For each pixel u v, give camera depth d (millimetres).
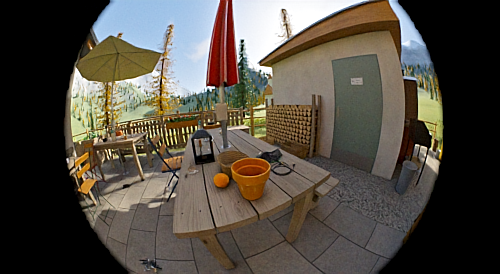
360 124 1488
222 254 357
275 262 478
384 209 505
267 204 370
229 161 702
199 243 621
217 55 819
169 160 1301
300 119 2422
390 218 326
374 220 478
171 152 2737
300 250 552
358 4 544
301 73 2577
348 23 963
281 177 539
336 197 1077
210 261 459
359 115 1490
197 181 503
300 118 2419
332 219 782
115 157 1783
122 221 389
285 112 2834
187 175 546
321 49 1903
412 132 627
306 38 1869
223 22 750
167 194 1190
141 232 447
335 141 2004
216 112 919
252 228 861
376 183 986
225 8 715
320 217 862
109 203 415
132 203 755
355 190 1066
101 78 844
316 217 878
